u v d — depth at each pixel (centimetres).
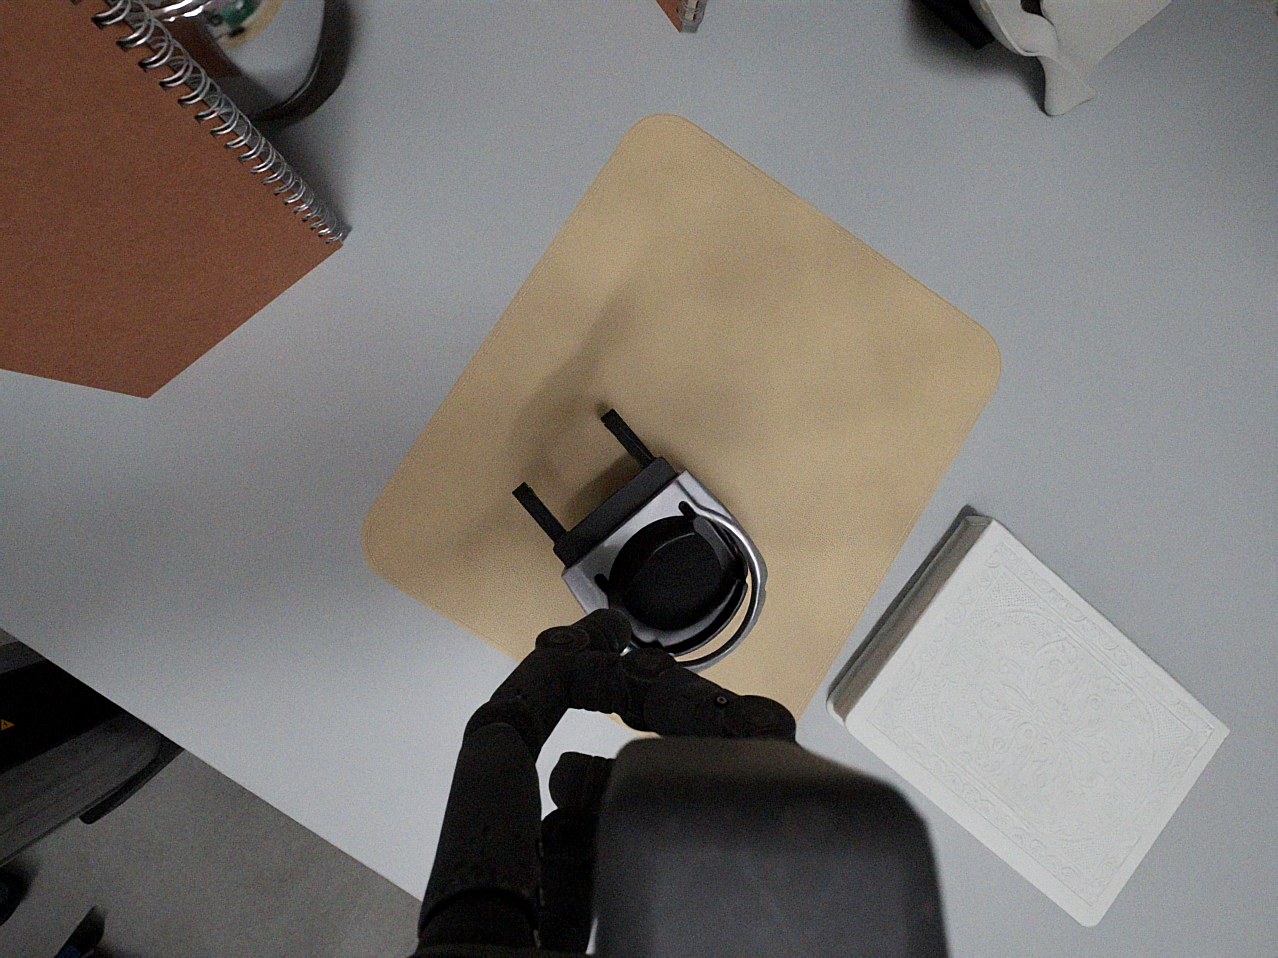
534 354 31.7
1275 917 35.4
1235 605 35.7
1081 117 35.7
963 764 31.0
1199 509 35.7
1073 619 31.9
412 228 31.5
